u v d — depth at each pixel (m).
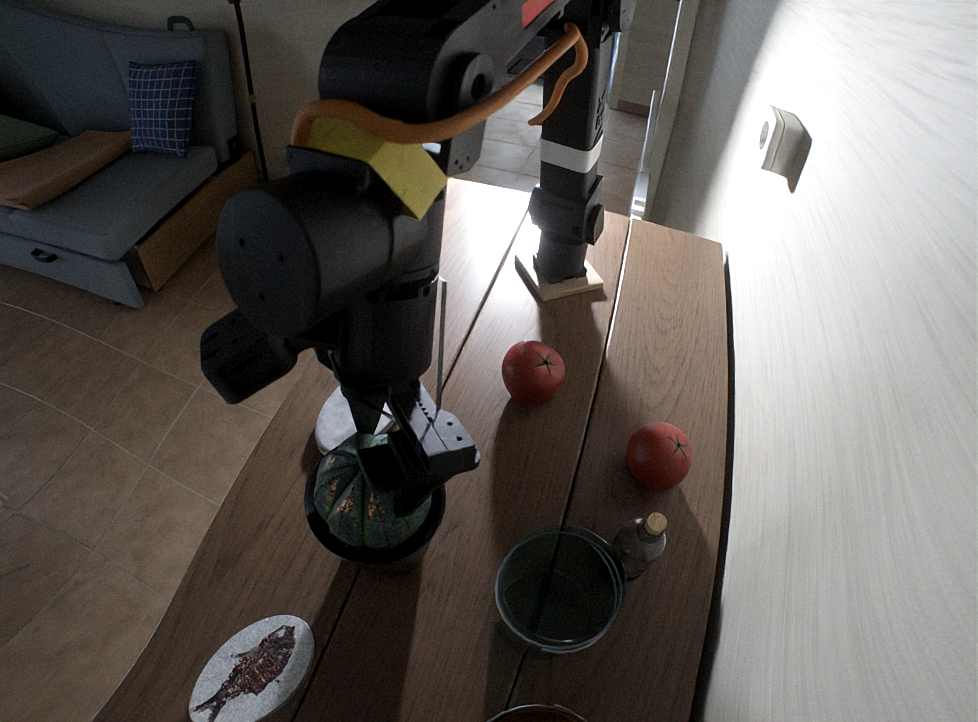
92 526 1.185
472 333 0.598
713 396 0.554
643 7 2.625
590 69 0.392
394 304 0.252
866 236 0.301
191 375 1.590
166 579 1.123
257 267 0.185
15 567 1.096
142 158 1.819
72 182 1.628
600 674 0.359
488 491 0.470
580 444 0.508
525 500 0.465
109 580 1.093
